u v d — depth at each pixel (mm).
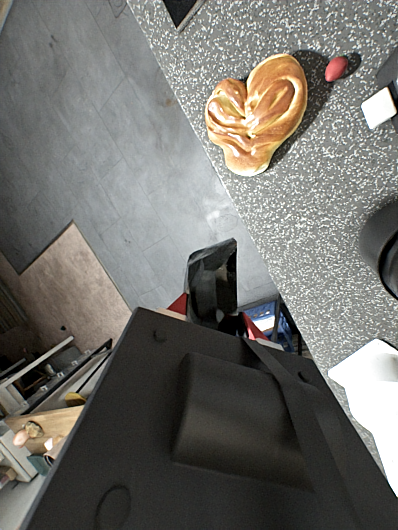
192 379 62
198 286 158
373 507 64
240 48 323
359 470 72
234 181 392
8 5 1363
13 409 1896
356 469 72
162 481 51
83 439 52
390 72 236
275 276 427
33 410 1647
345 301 396
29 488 1473
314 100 313
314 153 335
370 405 355
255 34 312
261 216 397
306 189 356
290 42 302
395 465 279
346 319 406
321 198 352
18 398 1955
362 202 335
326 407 71
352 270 373
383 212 305
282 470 58
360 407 375
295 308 435
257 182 379
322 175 341
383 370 363
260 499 55
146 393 68
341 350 431
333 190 343
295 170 352
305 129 328
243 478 57
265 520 52
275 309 1278
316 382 103
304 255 393
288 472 59
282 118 302
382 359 382
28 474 1518
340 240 364
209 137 367
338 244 367
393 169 309
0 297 2768
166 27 348
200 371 64
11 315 2838
